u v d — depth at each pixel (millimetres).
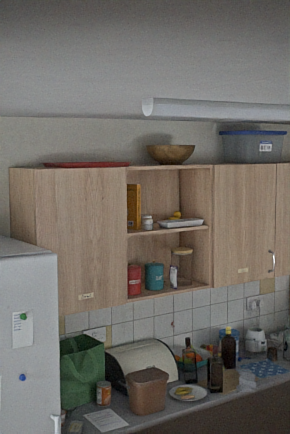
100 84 1527
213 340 3857
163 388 2938
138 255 3441
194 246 3486
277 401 218
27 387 2420
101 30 831
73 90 1680
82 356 3016
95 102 2117
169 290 3278
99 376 3083
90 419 2860
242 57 1084
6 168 2961
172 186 3540
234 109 2124
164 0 664
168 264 3572
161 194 3499
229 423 200
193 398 3083
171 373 3313
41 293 2420
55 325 2470
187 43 937
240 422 196
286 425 194
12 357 2371
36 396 2447
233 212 3429
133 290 3168
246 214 3490
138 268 3177
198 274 3471
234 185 3416
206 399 3084
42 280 2418
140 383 2853
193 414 207
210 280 3399
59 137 3113
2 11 714
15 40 904
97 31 838
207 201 3363
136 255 3433
